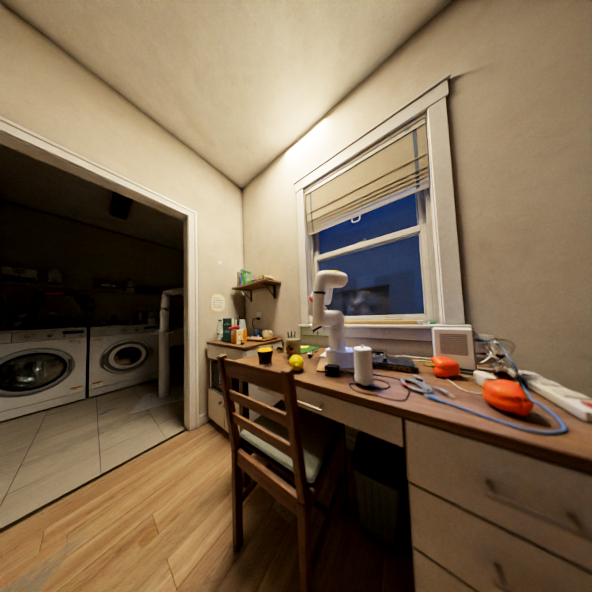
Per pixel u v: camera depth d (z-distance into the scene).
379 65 1.004
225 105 1.165
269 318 1.595
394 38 0.907
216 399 1.330
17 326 1.679
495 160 0.708
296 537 0.666
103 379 2.071
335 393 0.519
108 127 1.034
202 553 0.630
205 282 1.498
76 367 1.906
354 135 1.096
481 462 0.327
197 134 1.340
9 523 0.750
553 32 0.622
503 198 0.693
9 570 0.605
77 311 2.367
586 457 0.257
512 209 0.678
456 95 0.788
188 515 0.755
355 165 1.101
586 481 0.258
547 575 0.279
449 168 0.788
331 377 0.622
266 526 0.704
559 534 0.272
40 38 0.847
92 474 0.979
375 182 1.024
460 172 0.776
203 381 1.434
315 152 1.288
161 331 1.934
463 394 0.461
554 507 0.275
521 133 0.666
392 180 0.966
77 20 0.818
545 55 0.633
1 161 1.499
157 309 3.147
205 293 1.493
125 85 1.048
